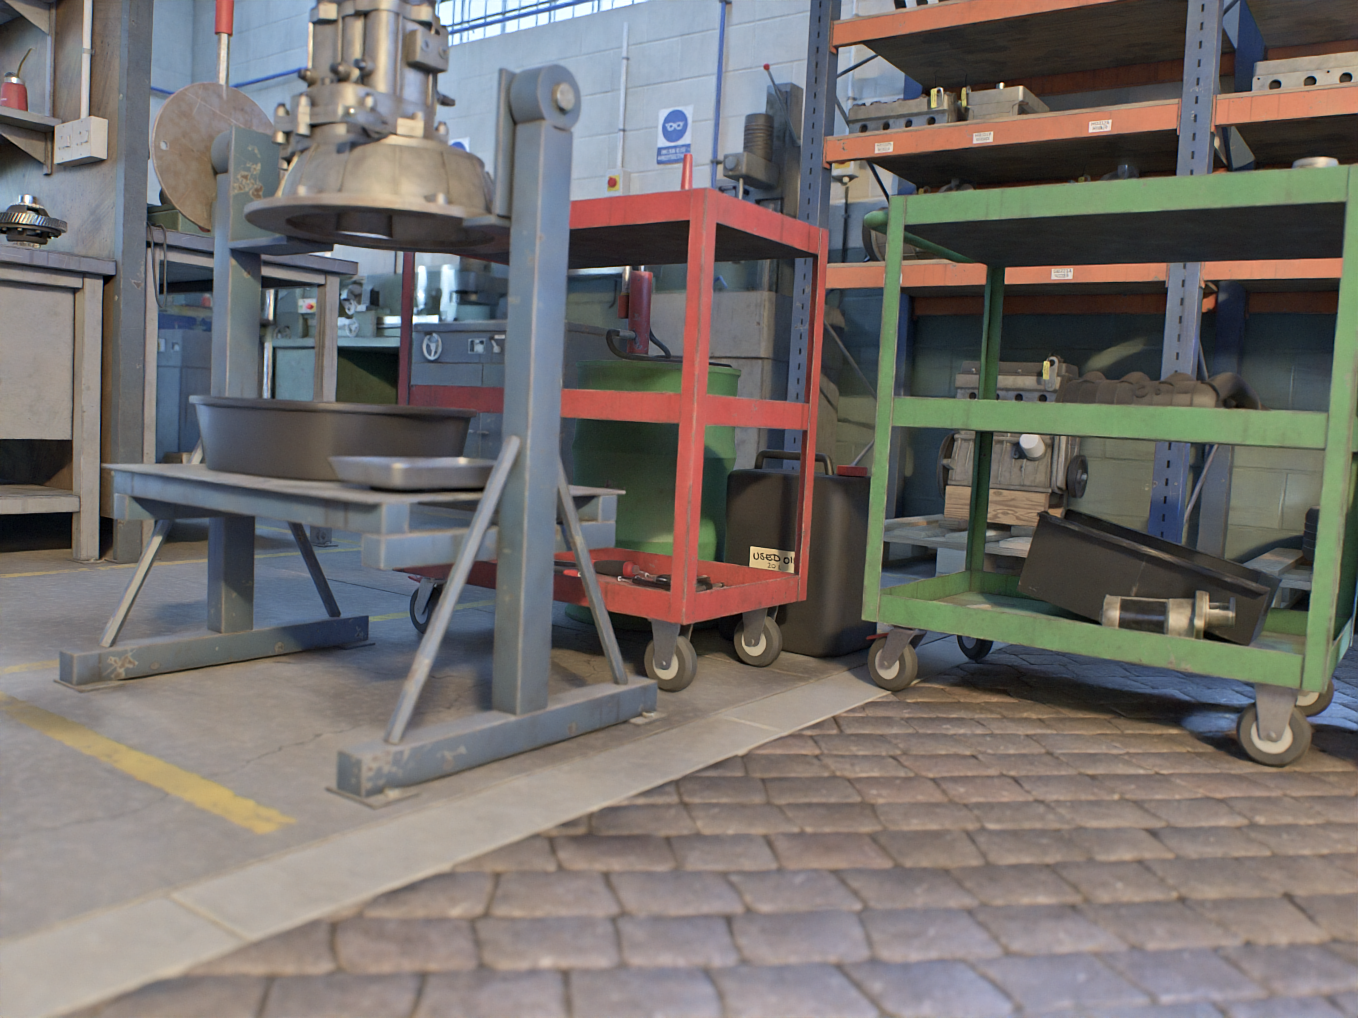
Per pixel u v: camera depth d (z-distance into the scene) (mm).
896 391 4330
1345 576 1895
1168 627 1750
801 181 3686
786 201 4509
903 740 1636
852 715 1771
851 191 4507
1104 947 990
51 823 1136
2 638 1960
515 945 940
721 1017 845
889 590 1971
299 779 1322
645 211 1782
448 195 1483
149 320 2951
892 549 3923
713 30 4872
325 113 1477
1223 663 1568
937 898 1081
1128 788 1455
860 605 2248
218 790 1266
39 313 2773
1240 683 2149
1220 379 1714
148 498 1615
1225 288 3621
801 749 1564
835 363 4451
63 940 893
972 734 1689
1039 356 4084
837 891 1086
